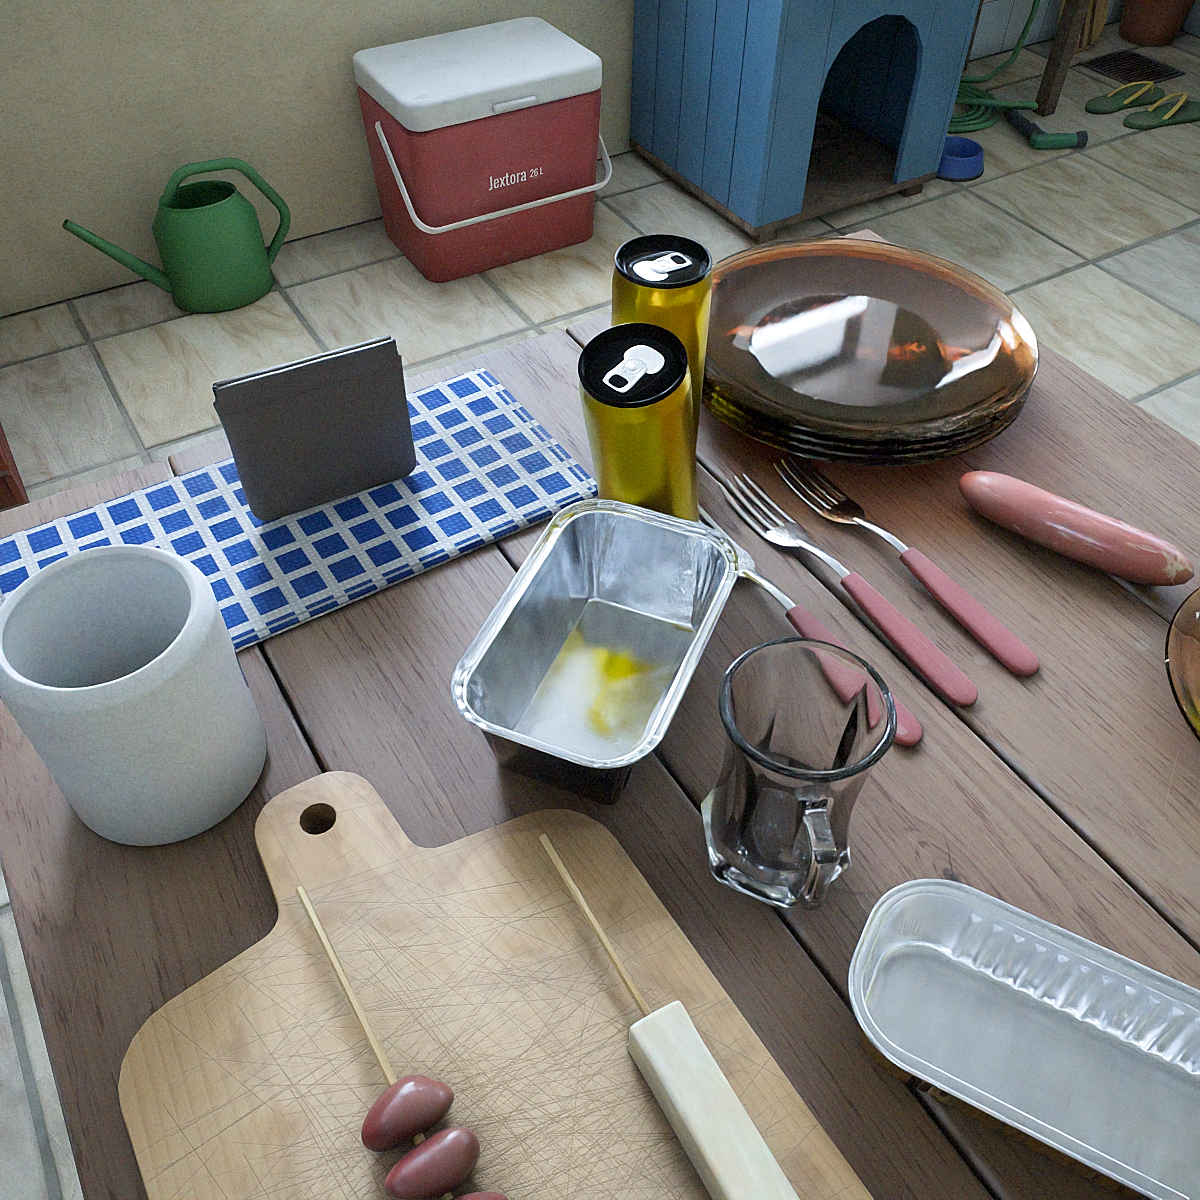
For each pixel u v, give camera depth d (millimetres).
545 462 649
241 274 2100
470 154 2044
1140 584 589
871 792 497
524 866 450
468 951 425
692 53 2238
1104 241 2351
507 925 433
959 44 2247
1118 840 481
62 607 456
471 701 473
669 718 454
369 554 594
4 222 2010
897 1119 400
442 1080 392
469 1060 396
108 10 1880
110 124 1997
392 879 446
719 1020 407
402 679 540
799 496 633
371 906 438
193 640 419
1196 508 632
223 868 468
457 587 583
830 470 652
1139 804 494
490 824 484
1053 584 588
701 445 667
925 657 542
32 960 439
